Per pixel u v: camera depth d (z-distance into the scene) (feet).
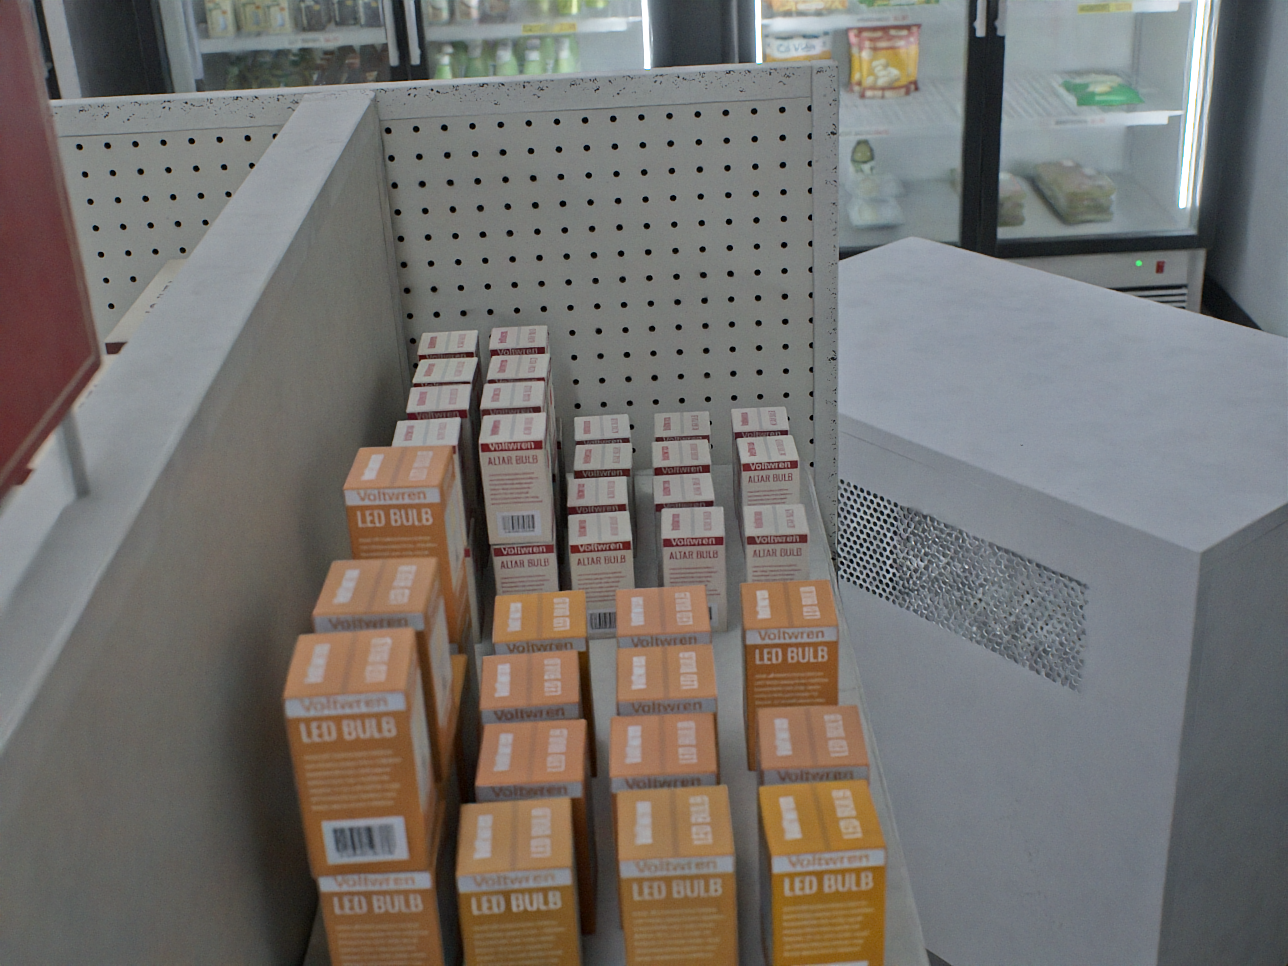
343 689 2.833
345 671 2.885
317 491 3.798
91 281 5.110
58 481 2.541
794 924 3.055
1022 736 6.944
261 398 3.301
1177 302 15.578
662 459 4.709
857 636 7.574
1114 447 6.734
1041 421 6.994
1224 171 15.815
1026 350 7.706
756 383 5.294
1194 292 15.649
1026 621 9.572
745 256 5.110
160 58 14.402
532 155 4.962
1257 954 7.432
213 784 2.814
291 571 3.490
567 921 3.038
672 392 5.303
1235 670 6.403
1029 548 6.573
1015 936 7.385
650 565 4.765
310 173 4.069
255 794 3.094
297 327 3.673
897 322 8.108
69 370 2.428
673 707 3.464
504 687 3.522
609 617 4.384
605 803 3.776
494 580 4.731
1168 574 6.077
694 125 4.930
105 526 2.395
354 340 4.371
